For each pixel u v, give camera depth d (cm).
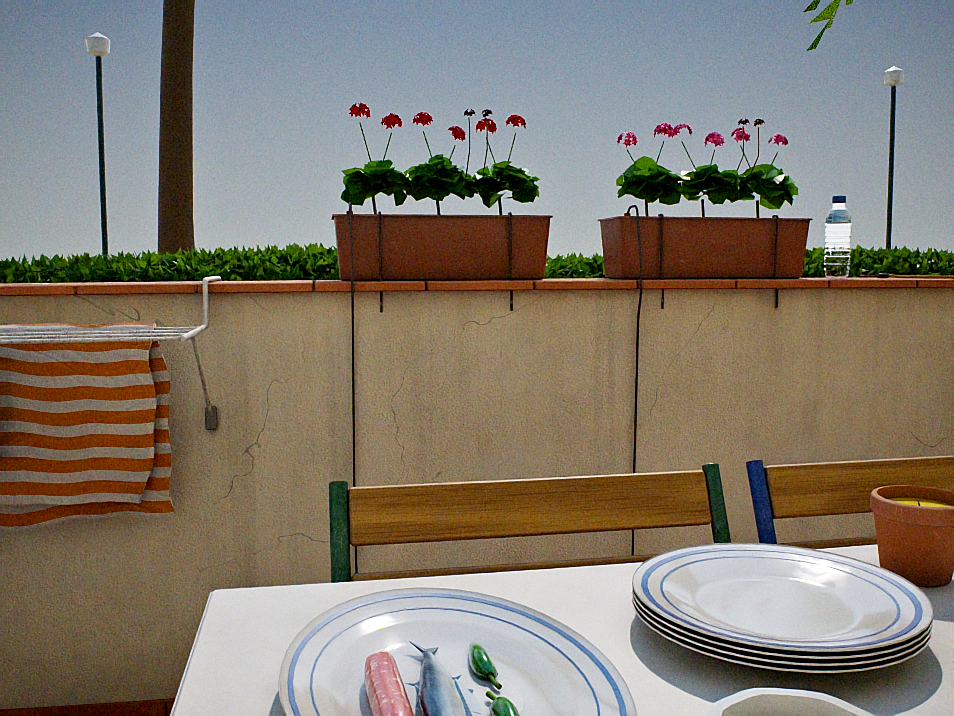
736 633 66.9
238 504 194.7
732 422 213.9
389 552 202.0
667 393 210.1
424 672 63.5
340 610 73.9
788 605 75.1
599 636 74.3
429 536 94.7
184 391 190.1
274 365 193.0
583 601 82.2
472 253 200.4
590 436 207.7
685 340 209.5
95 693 193.4
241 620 77.8
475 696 62.8
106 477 176.5
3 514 177.3
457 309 198.9
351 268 190.8
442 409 200.7
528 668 66.6
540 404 204.7
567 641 68.0
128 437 176.9
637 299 206.3
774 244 213.1
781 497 103.2
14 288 179.4
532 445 205.4
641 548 213.1
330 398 195.9
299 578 198.9
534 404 204.5
